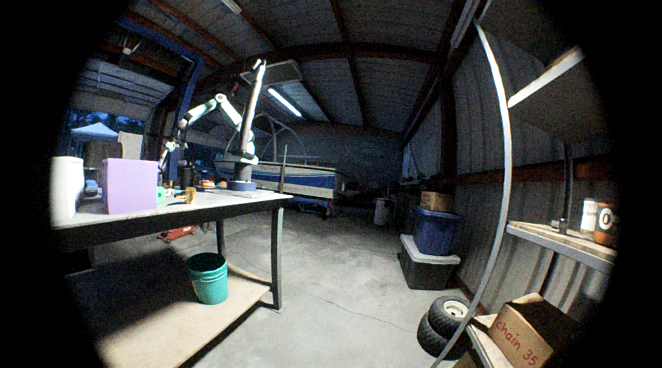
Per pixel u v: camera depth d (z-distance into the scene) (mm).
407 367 539
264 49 2697
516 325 189
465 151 1693
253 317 839
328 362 601
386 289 1390
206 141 6521
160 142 4077
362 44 2200
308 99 5552
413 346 693
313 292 1269
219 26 1648
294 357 604
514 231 298
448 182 1841
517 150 765
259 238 2290
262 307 962
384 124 6700
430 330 679
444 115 1957
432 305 785
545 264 397
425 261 1276
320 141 8064
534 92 174
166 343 261
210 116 5090
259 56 2728
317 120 7899
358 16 1664
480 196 1334
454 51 1254
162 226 281
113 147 917
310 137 8178
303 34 2246
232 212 563
